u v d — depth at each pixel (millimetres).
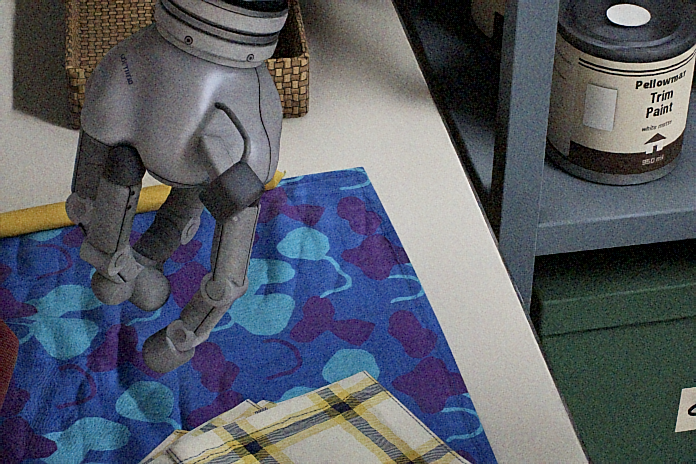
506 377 1072
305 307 1120
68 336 1083
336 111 1299
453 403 1052
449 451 1015
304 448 1010
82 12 1397
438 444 1020
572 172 1376
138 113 835
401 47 1372
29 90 1316
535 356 1088
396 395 1056
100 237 856
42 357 1071
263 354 1084
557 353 1472
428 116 1296
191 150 828
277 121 863
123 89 840
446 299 1130
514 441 1028
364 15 1409
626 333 1475
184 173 830
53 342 1078
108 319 1107
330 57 1358
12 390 1055
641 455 1566
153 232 914
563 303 1434
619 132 1339
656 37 1317
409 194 1219
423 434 1027
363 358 1082
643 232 1351
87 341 1083
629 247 1489
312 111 1299
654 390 1521
